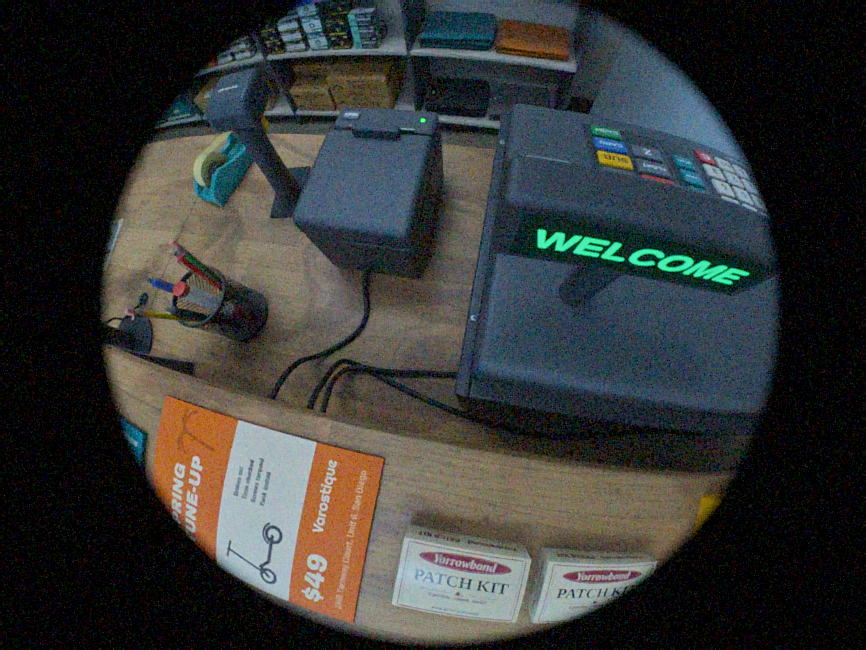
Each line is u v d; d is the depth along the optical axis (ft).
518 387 0.932
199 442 0.746
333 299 1.415
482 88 5.120
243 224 1.563
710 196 0.364
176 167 1.735
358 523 0.682
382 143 1.112
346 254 1.248
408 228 1.010
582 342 0.688
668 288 0.716
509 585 0.573
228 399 0.787
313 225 1.044
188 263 1.057
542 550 0.637
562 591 0.561
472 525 0.680
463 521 0.684
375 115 1.175
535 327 0.702
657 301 0.707
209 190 1.560
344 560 0.657
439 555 0.599
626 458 1.164
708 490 0.660
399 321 1.372
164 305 1.452
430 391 1.280
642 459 1.158
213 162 1.488
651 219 0.357
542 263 0.748
